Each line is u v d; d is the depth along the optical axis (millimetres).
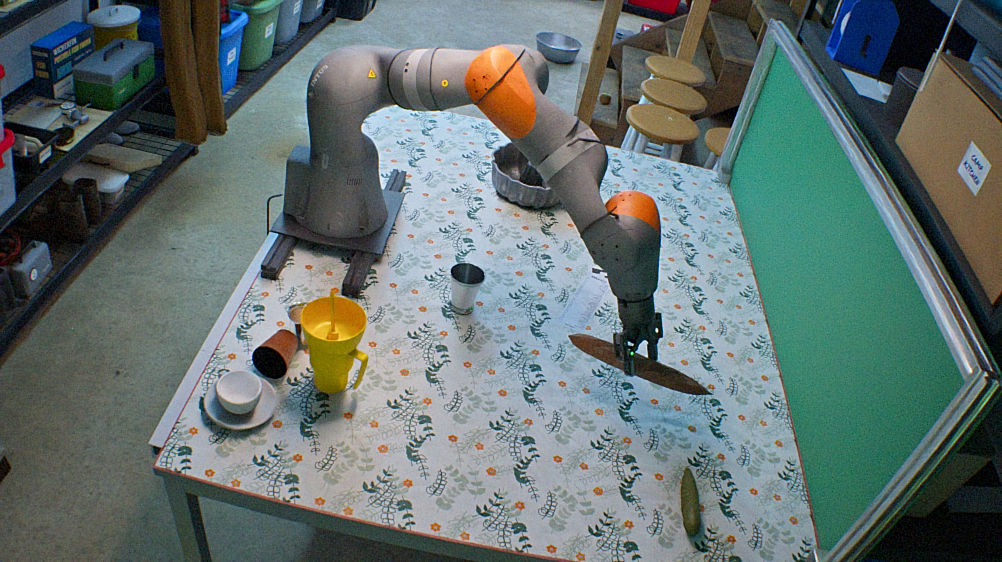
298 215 1840
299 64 4700
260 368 1485
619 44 4951
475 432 1474
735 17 4703
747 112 2416
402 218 2012
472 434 1468
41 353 2438
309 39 5059
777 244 1983
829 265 1633
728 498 1442
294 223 1831
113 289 2779
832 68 2212
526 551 1274
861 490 1273
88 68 2707
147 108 3796
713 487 1459
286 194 1830
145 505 2078
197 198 3359
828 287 1616
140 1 3426
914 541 1528
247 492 1258
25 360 2394
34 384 2323
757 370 1774
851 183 1592
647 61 3741
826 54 2279
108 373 2446
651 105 3273
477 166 2303
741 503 1436
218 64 3090
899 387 1231
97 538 1944
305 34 4830
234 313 1612
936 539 1539
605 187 2345
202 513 2107
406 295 1765
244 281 1701
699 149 4744
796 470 1530
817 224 1742
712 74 4242
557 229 2105
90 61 2758
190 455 1292
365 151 1741
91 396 2349
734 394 1692
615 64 5040
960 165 1401
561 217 2158
